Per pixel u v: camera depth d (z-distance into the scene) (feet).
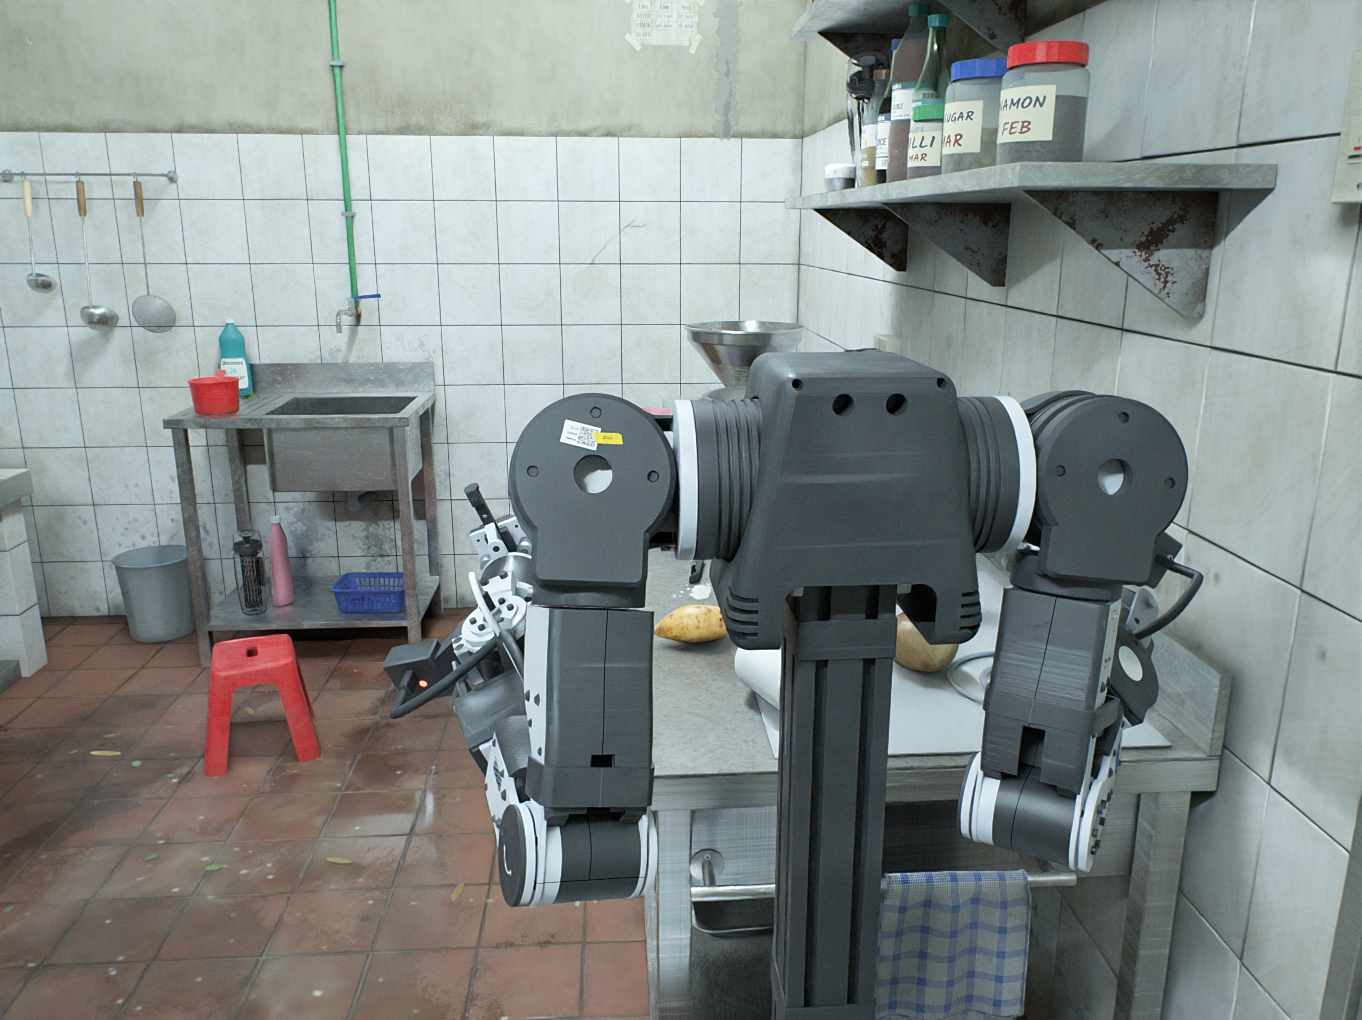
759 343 8.644
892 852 3.756
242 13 10.688
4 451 11.632
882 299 8.118
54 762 8.858
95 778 8.604
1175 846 3.680
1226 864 3.618
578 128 11.198
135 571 11.133
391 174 11.183
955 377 6.409
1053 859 2.187
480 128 11.128
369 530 12.154
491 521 2.895
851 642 2.149
